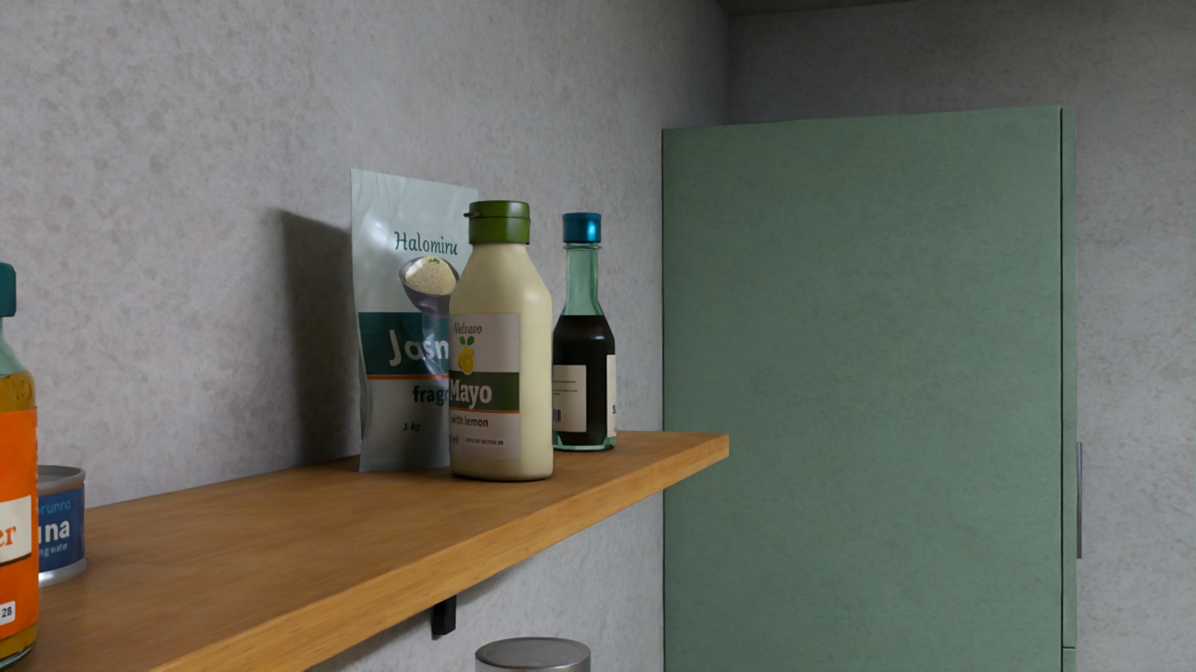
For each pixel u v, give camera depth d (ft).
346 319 2.824
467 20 3.502
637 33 5.269
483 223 2.348
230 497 2.101
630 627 5.140
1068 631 5.092
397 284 2.521
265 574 1.427
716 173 5.578
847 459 5.388
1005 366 5.165
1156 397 6.471
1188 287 6.416
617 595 4.954
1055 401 5.099
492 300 2.301
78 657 1.060
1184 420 6.427
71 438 1.962
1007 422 5.163
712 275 5.587
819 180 5.422
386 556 1.540
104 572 1.441
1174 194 6.436
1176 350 6.438
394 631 3.053
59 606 1.260
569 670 2.725
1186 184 6.416
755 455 5.526
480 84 3.593
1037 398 5.123
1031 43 6.669
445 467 2.561
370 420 2.504
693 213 5.615
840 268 5.393
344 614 1.333
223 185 2.362
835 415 5.405
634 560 5.202
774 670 5.503
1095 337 6.570
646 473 2.557
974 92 6.771
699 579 5.617
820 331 5.425
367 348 2.506
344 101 2.817
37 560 1.061
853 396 5.378
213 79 2.331
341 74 2.804
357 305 2.485
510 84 3.826
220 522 1.822
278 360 2.548
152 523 1.814
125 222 2.088
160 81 2.179
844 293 5.388
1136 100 6.494
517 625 3.873
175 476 2.218
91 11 2.007
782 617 5.489
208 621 1.193
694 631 5.626
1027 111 5.128
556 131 4.245
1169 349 6.449
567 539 4.349
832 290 5.406
